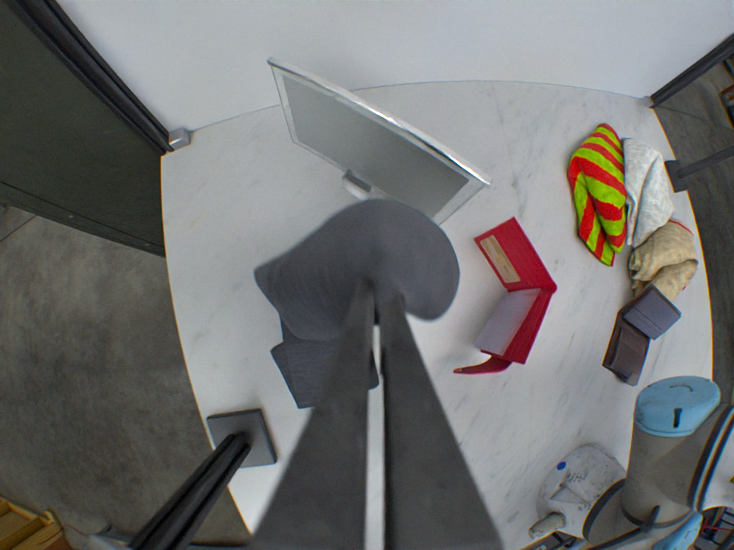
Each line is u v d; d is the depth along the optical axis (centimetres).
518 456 29.3
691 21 13.4
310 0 18.1
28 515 76.4
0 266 101.0
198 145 30.5
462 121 32.9
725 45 13.0
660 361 31.9
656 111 145.0
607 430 30.3
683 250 24.5
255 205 30.2
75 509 89.9
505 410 29.7
